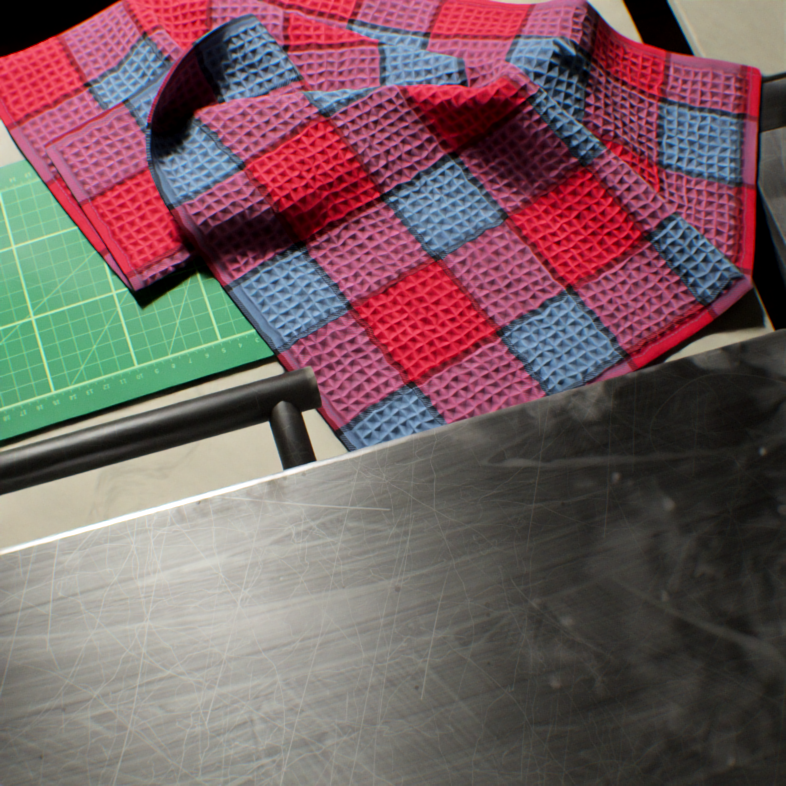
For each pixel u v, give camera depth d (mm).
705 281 901
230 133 916
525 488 747
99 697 705
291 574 729
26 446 780
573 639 719
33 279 907
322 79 952
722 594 727
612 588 728
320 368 887
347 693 708
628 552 735
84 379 883
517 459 752
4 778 689
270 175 905
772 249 948
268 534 736
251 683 709
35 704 703
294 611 722
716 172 942
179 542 734
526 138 915
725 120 956
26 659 711
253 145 913
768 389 768
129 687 707
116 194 923
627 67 963
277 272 907
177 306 902
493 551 735
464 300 905
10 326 896
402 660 714
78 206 923
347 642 717
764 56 979
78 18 2053
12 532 851
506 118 911
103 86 959
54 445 778
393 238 920
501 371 888
